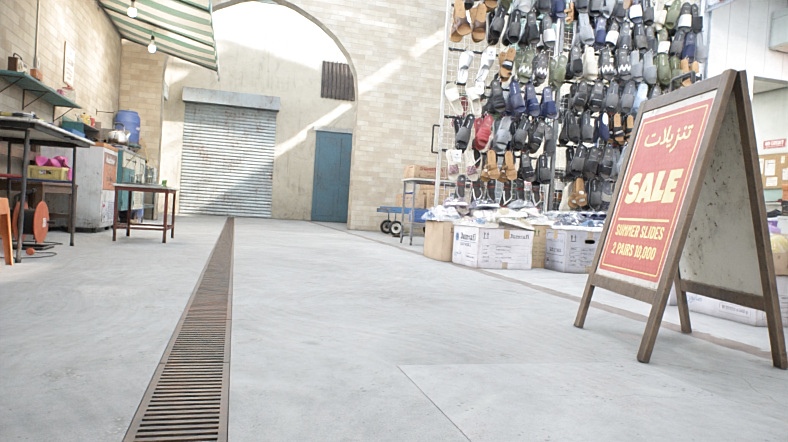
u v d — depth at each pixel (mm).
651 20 5354
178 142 12537
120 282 2437
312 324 1823
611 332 1999
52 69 5494
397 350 1554
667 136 1817
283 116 13116
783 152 7682
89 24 6710
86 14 6560
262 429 958
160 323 1703
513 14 4979
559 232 4233
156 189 4560
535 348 1680
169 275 2744
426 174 6325
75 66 6243
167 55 8844
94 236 4834
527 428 1032
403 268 3762
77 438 879
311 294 2432
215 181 12766
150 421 965
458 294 2707
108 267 2898
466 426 1023
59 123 5799
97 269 2798
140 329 1612
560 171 6897
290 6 9321
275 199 13140
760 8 5960
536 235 4431
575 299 2785
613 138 5240
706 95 1664
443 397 1176
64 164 4924
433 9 9796
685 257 2005
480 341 1728
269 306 2091
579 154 5185
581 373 1428
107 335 1522
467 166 4920
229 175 12837
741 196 1662
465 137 4835
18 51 4640
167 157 12489
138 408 1018
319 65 13289
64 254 3356
